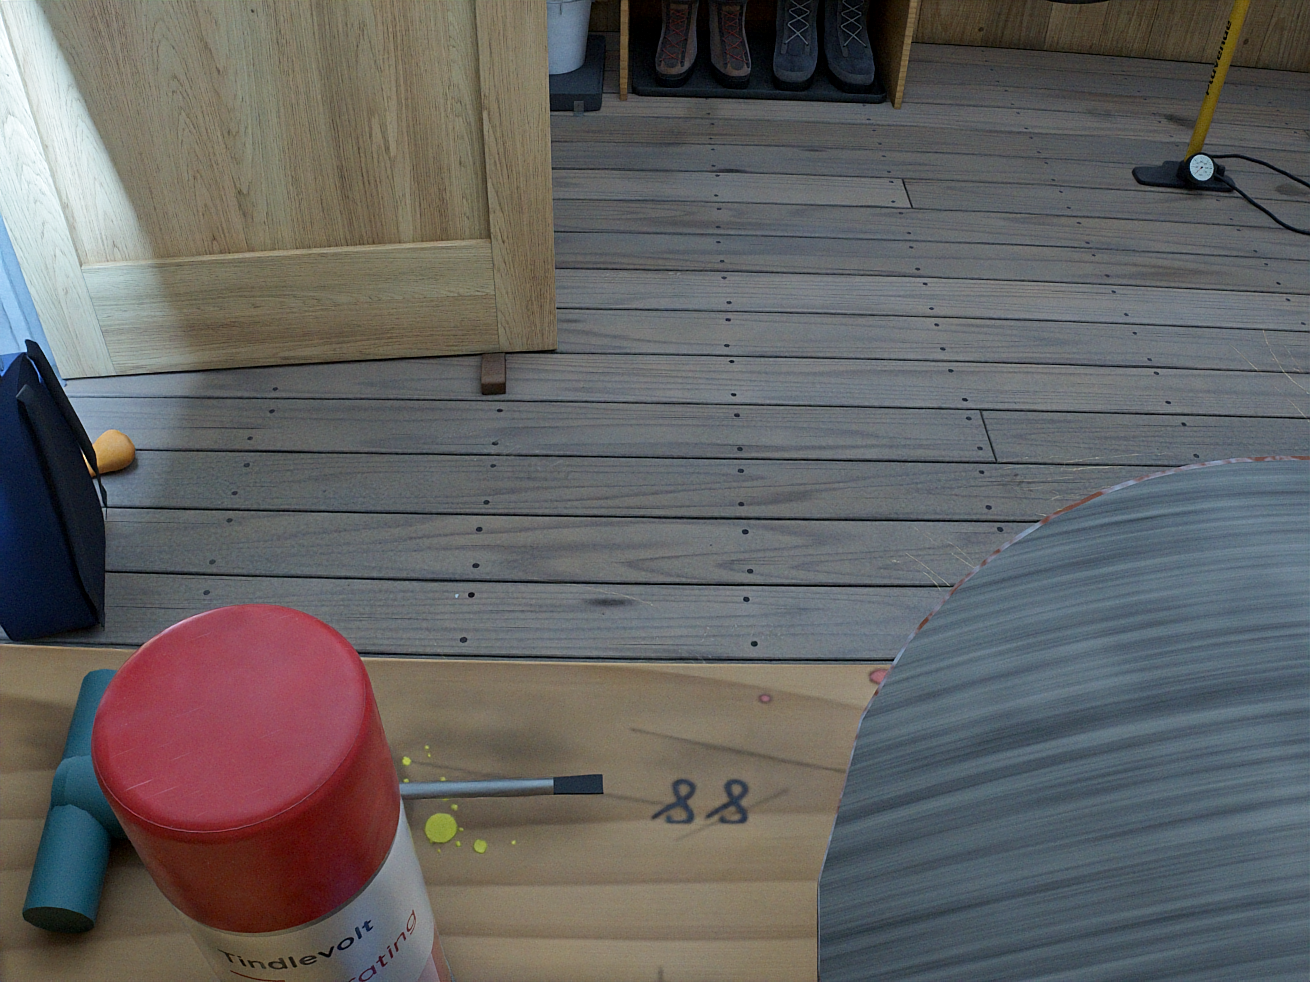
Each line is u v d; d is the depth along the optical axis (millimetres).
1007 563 355
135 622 1612
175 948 378
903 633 1643
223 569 1693
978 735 318
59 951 374
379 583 1684
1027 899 279
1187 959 255
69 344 1955
